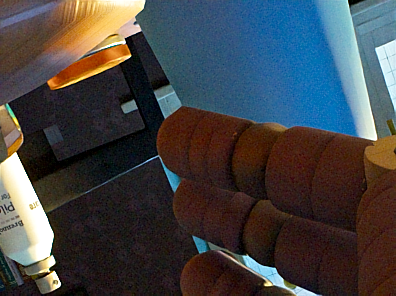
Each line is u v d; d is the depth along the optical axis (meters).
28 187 0.689
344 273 0.148
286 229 0.155
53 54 0.089
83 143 2.288
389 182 0.120
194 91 0.230
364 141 0.134
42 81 0.104
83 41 0.092
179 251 2.357
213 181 0.153
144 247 2.369
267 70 0.216
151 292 2.416
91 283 2.436
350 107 0.228
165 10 0.221
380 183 0.122
